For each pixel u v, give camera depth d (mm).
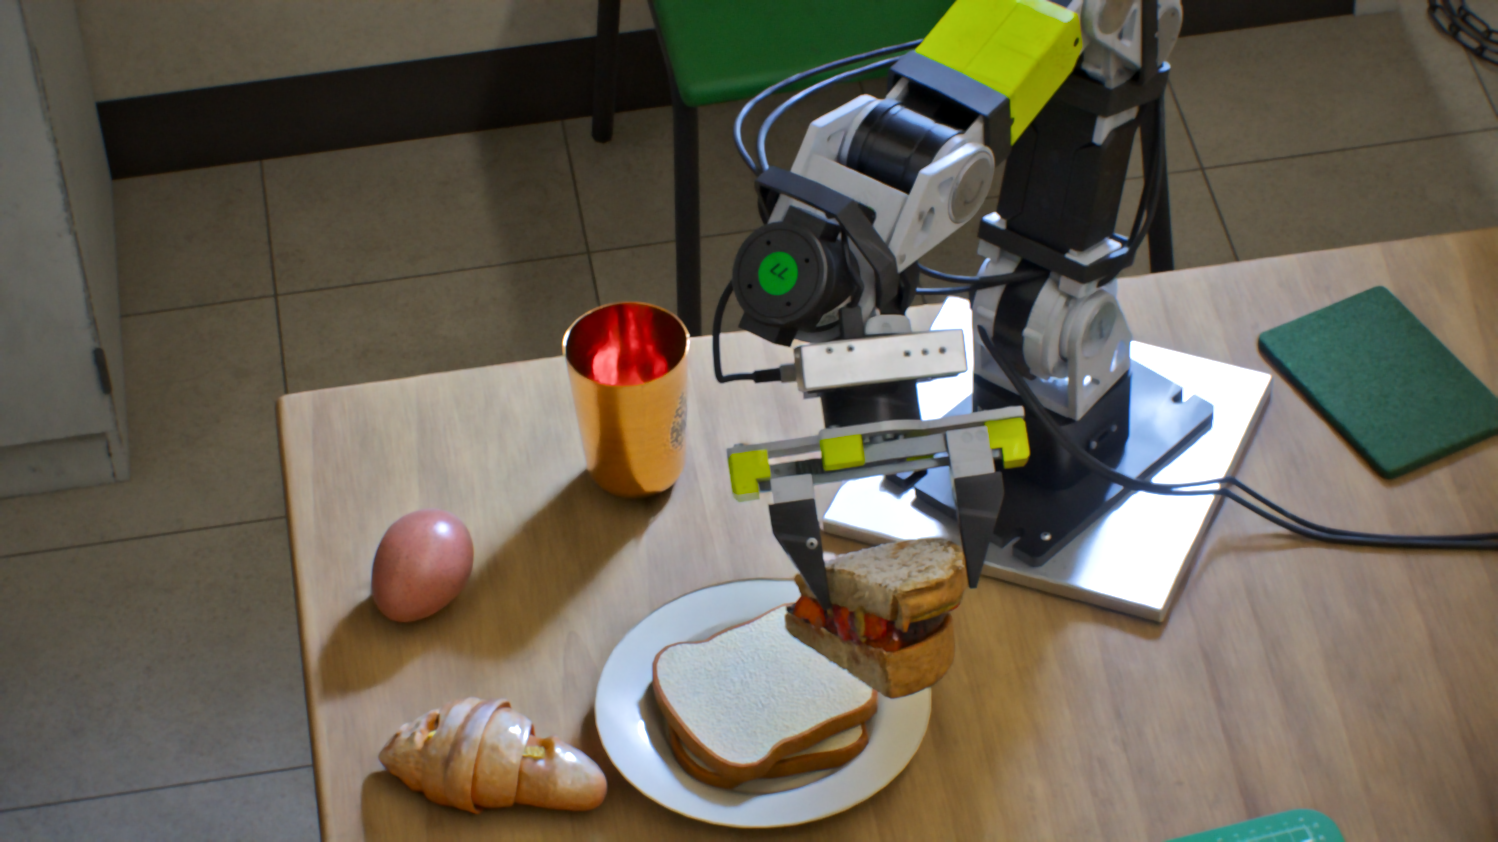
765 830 2244
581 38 3830
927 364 2061
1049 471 2392
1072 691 2312
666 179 3822
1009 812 2246
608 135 3846
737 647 2307
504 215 3794
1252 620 2347
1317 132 3830
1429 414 2456
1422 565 2374
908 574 2066
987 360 2393
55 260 3327
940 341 2062
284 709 3334
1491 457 2439
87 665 3382
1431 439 2440
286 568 3457
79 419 3459
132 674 3372
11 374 3409
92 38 3737
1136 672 2320
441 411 2511
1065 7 2151
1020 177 2294
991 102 2113
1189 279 2572
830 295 2053
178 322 3701
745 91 3217
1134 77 2249
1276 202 3757
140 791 3274
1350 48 3923
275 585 3442
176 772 3288
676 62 3237
